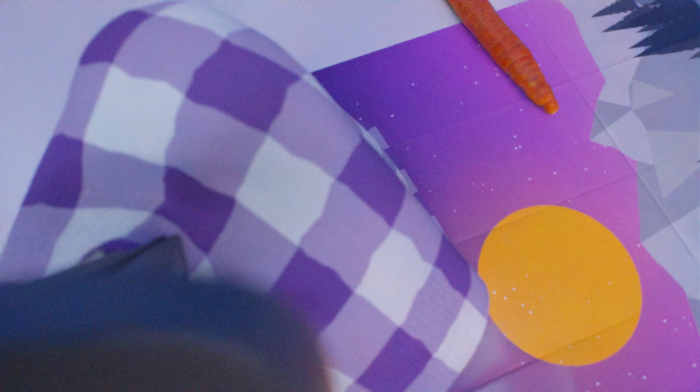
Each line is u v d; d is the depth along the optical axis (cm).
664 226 27.6
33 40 33.0
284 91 9.9
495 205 28.1
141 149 9.6
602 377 24.5
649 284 26.3
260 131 9.7
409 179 28.7
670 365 24.7
